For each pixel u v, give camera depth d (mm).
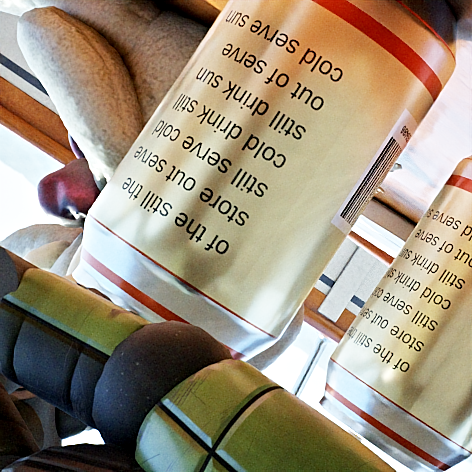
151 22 628
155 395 167
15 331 180
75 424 246
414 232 464
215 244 316
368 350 446
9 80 2369
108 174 610
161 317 320
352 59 317
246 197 316
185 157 320
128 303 322
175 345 170
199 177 317
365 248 1112
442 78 337
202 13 600
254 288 321
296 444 155
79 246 632
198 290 316
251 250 318
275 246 320
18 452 175
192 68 334
